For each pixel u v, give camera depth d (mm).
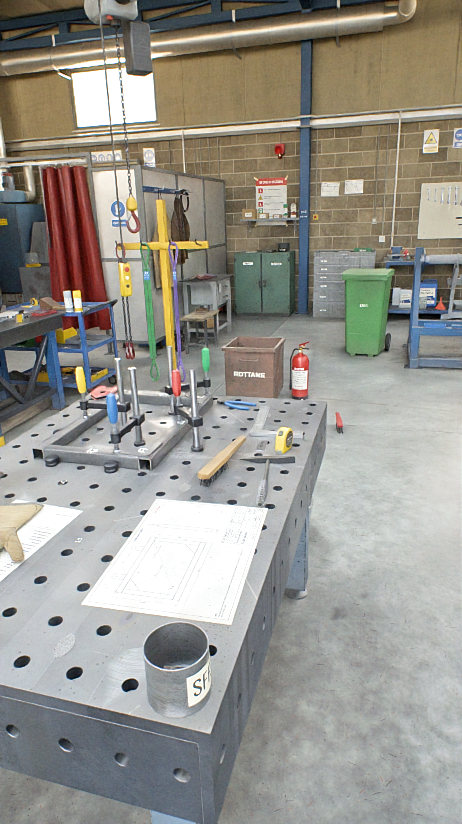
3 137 9213
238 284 8721
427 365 5630
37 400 4432
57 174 6079
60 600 1058
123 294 3563
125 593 1071
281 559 1291
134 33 3282
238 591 1066
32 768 922
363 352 6123
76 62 8355
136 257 6170
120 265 3501
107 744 846
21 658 927
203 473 1469
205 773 806
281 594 1325
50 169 5934
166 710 799
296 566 2252
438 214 8048
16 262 9290
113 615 1013
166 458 1670
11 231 9120
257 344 4883
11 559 1191
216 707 816
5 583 1113
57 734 872
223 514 1343
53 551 1216
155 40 7896
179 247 4612
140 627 981
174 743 802
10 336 4040
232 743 915
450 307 6141
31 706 866
